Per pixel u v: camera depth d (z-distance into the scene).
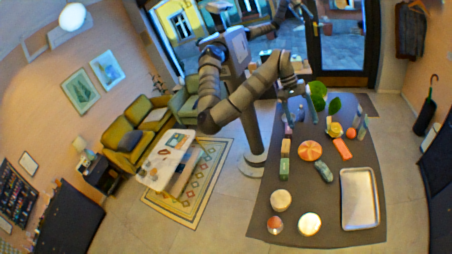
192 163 1.681
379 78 1.437
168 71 2.839
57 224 0.765
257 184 1.394
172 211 1.418
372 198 0.335
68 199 1.049
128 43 2.210
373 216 0.288
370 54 1.372
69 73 1.315
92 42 1.564
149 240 1.183
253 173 1.453
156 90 2.952
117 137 1.928
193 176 1.713
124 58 2.193
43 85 0.940
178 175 1.606
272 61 0.442
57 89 1.168
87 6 1.244
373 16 0.980
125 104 2.313
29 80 0.701
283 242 0.382
